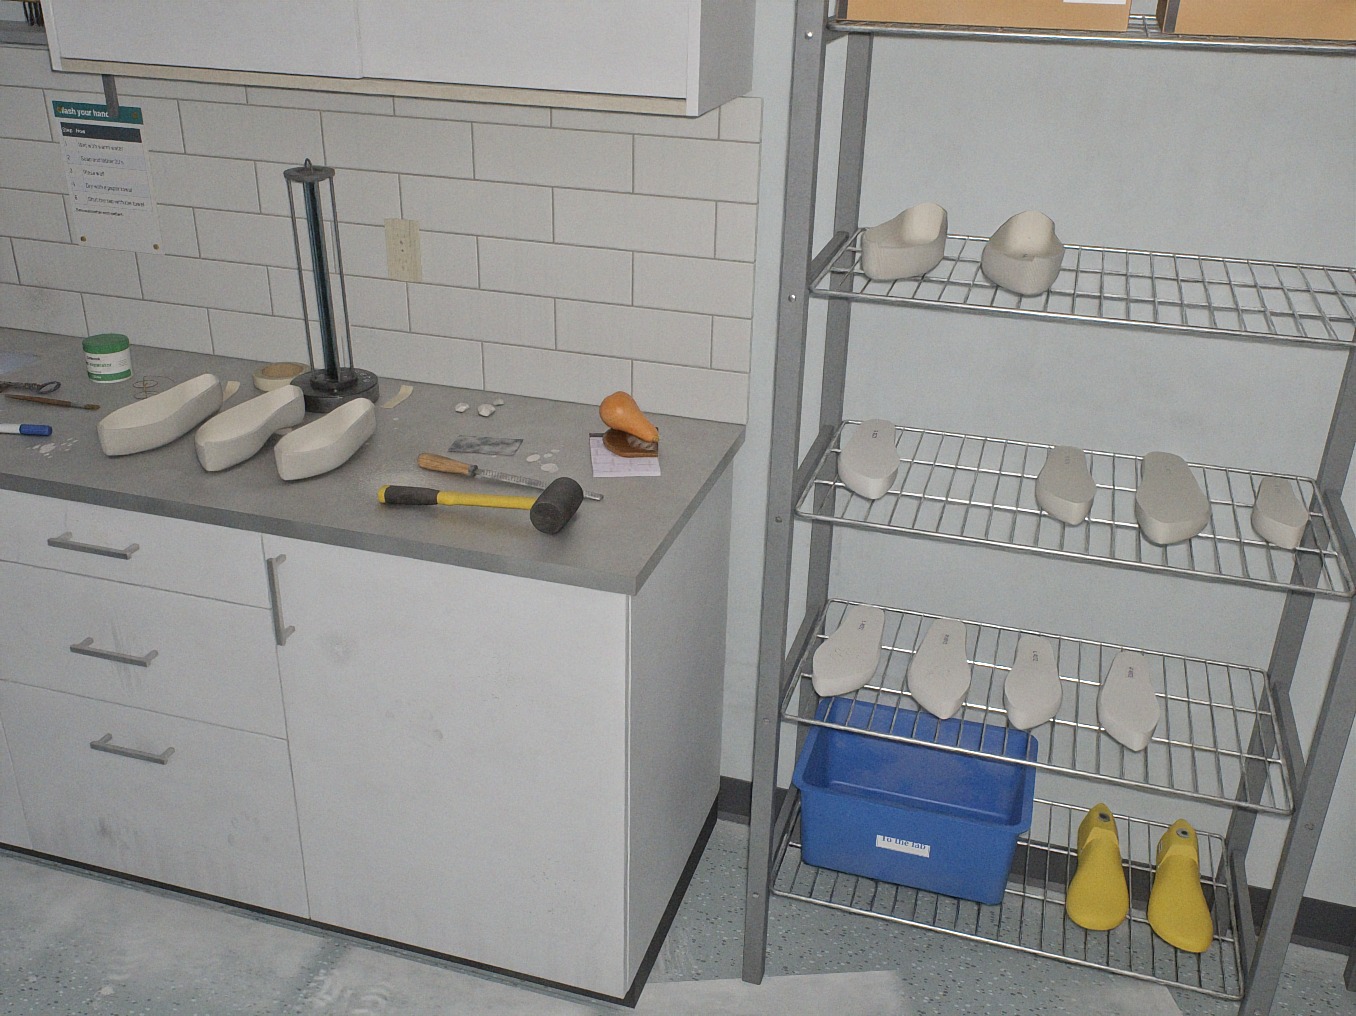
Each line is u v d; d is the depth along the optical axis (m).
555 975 2.189
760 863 2.191
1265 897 2.426
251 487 2.039
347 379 2.372
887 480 1.936
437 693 2.014
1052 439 2.195
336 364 2.346
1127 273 1.873
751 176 2.146
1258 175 1.940
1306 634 2.202
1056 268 1.748
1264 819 2.365
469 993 2.275
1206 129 1.935
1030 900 2.522
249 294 2.534
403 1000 2.258
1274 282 1.993
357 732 2.098
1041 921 2.470
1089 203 2.025
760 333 2.273
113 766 2.307
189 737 2.219
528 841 2.083
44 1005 2.235
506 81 1.916
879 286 2.177
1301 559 2.098
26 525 2.129
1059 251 1.801
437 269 2.389
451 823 2.118
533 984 2.297
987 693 2.429
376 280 2.437
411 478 2.083
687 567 2.150
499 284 2.364
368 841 2.193
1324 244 1.951
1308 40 1.592
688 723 2.323
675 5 1.799
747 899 2.232
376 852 2.198
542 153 2.238
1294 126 1.900
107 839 2.394
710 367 2.306
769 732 2.076
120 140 2.475
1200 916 2.130
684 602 2.165
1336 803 2.311
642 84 1.858
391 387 2.473
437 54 1.931
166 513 2.002
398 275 2.413
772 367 2.293
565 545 1.878
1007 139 2.023
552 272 2.323
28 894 2.478
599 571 1.807
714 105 1.904
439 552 1.877
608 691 1.913
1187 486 1.927
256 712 2.147
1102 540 2.241
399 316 2.454
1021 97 1.993
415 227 2.362
